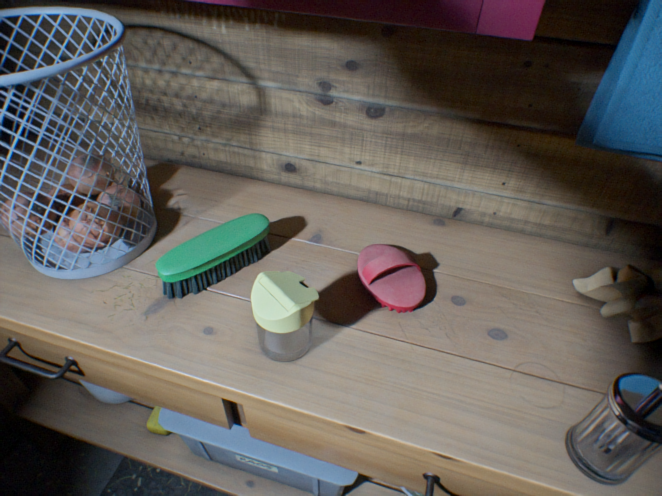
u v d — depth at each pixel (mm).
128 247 779
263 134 871
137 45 824
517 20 420
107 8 792
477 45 652
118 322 660
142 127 952
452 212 857
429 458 544
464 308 695
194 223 833
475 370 614
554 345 647
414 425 553
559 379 606
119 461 1367
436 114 743
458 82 695
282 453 906
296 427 638
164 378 627
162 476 1339
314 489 991
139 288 710
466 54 665
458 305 700
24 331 672
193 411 718
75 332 644
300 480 983
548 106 678
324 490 986
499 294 719
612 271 715
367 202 895
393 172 838
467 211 846
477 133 740
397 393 585
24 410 1172
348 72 738
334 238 811
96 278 724
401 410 568
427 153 792
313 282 729
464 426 554
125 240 723
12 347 750
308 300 563
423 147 786
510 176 772
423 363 620
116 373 711
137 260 757
